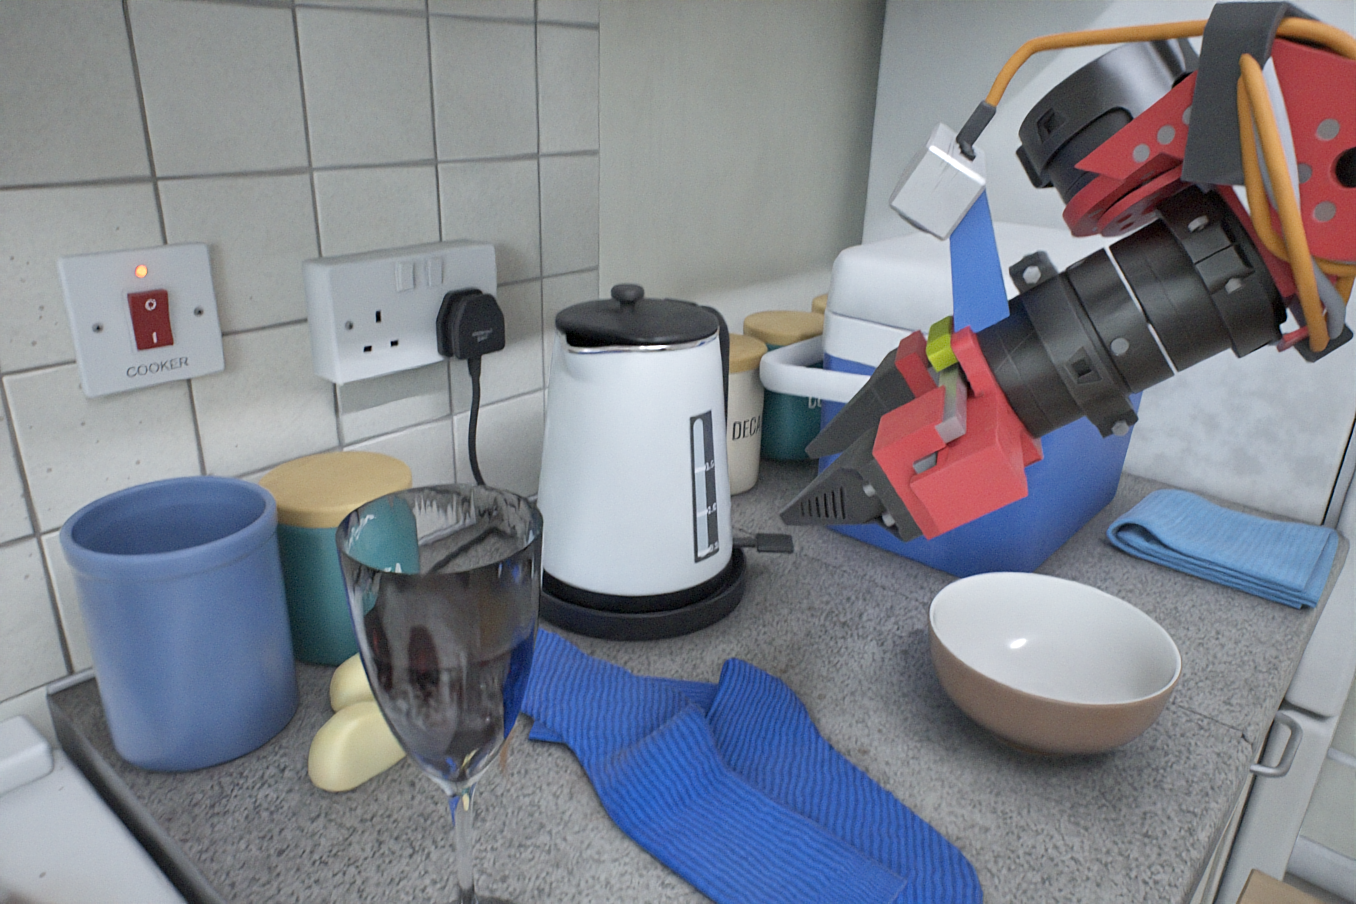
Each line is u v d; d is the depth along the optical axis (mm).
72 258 554
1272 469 939
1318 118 291
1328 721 983
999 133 1025
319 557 617
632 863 501
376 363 698
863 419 457
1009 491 318
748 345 917
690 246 983
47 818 540
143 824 536
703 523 695
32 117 529
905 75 1076
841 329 796
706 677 655
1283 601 771
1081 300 358
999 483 318
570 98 812
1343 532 904
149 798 532
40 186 542
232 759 560
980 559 776
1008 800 554
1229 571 791
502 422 853
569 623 696
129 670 523
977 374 370
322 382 707
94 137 554
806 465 1009
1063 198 380
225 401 655
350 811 528
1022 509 753
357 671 596
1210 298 338
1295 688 979
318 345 684
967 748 595
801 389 824
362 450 749
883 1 1130
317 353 688
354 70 661
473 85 737
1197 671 681
